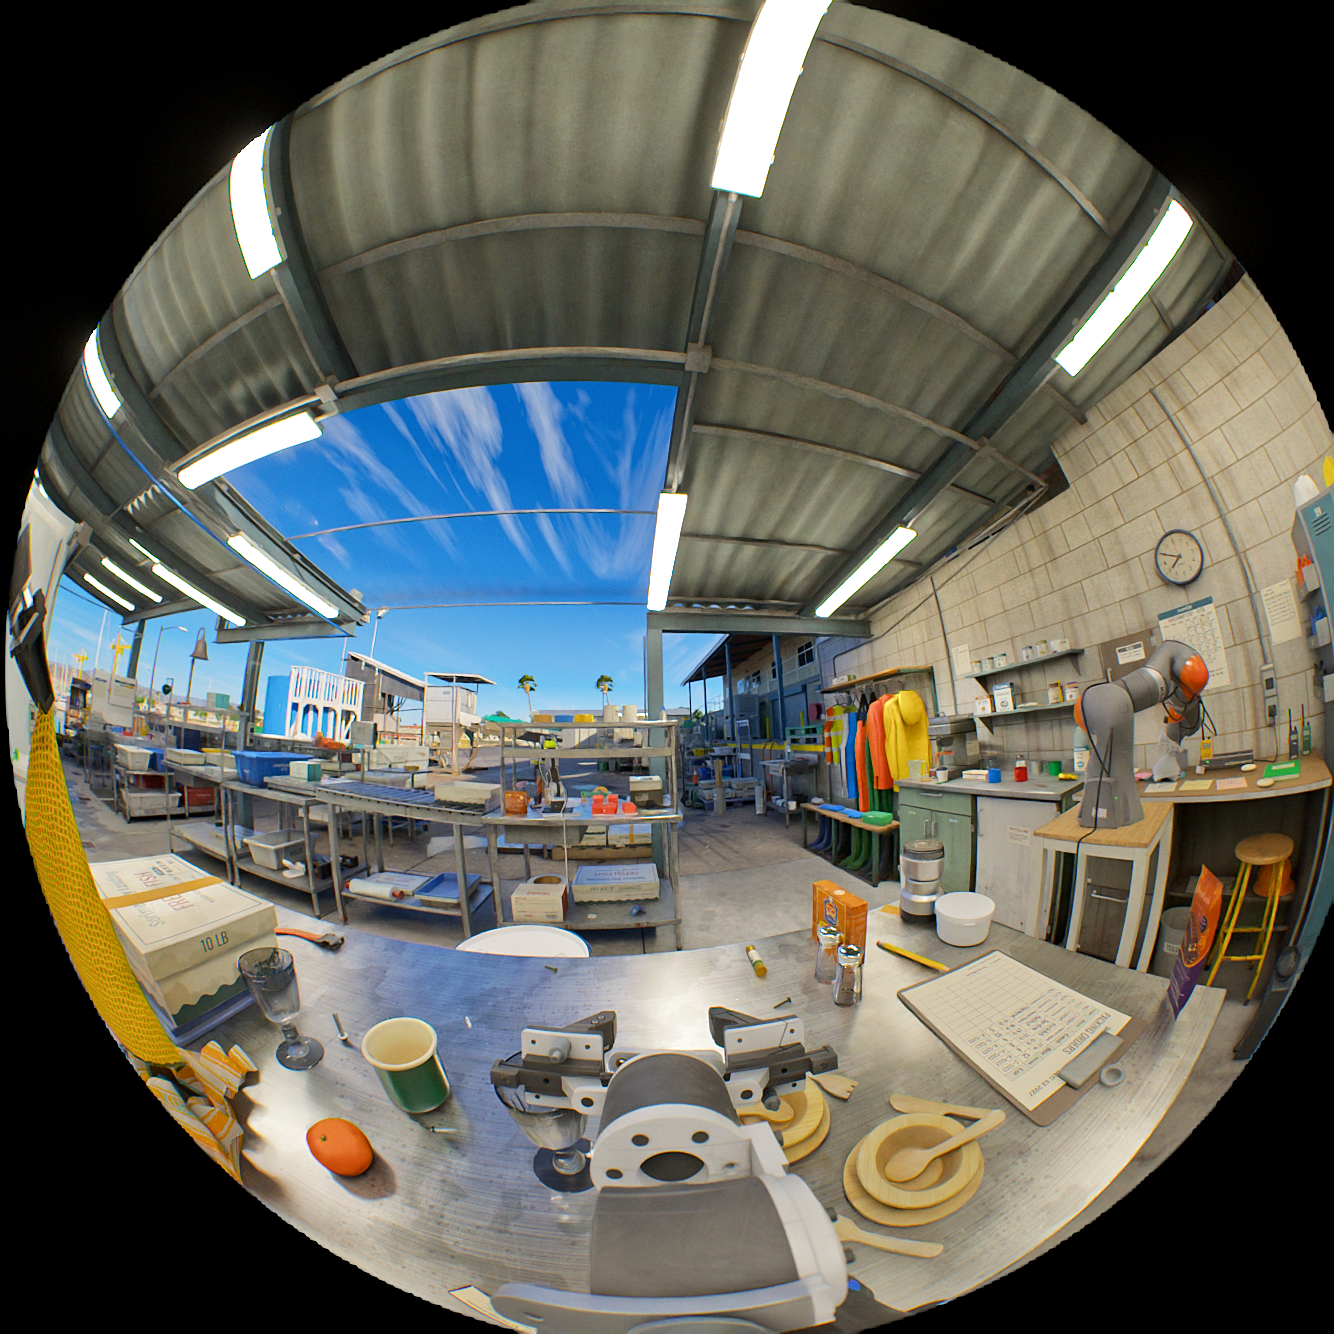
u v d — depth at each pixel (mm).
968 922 426
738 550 2689
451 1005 340
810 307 992
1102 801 602
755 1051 121
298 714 6651
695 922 2063
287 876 1326
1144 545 932
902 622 3077
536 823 1706
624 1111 67
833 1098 209
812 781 4807
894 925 562
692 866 3171
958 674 2412
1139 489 884
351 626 2641
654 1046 323
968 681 2314
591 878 2036
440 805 1786
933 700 2657
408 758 6246
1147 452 766
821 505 2183
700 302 869
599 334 1072
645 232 702
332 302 564
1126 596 1087
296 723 6670
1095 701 686
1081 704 745
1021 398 1021
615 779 10890
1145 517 891
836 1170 116
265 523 1477
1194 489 557
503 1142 141
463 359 895
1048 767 1490
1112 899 702
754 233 685
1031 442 1406
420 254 568
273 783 1476
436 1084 174
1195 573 648
